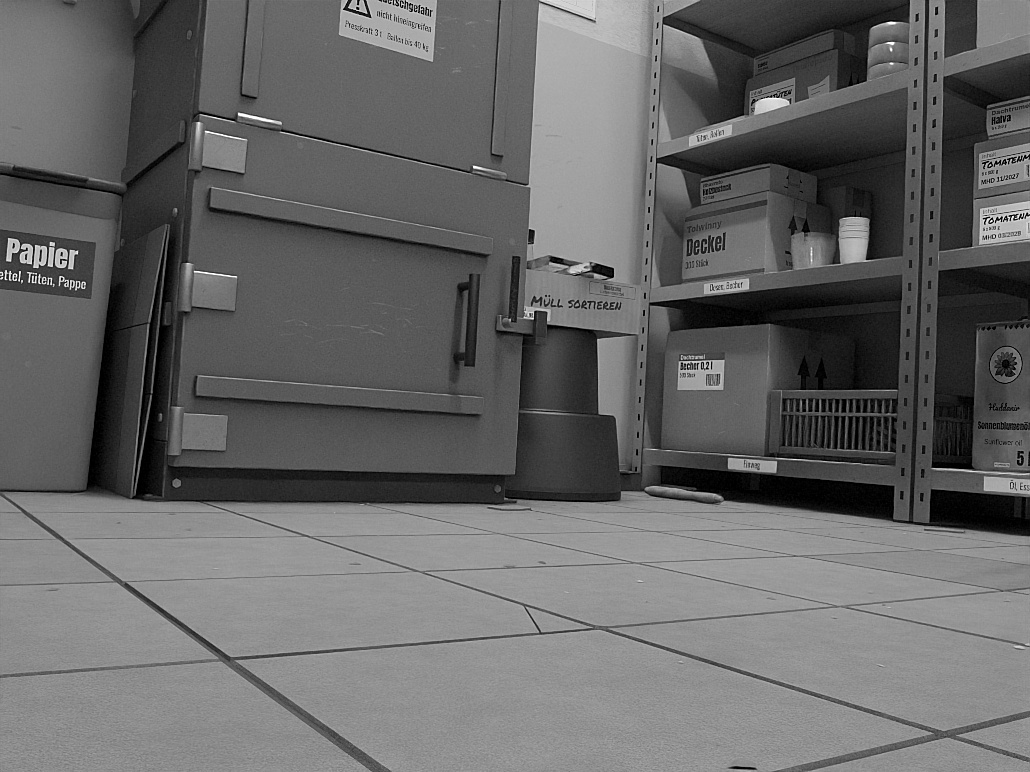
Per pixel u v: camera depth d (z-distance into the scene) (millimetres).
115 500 1607
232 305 1681
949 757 489
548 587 969
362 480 1866
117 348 1852
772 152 2804
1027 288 2321
